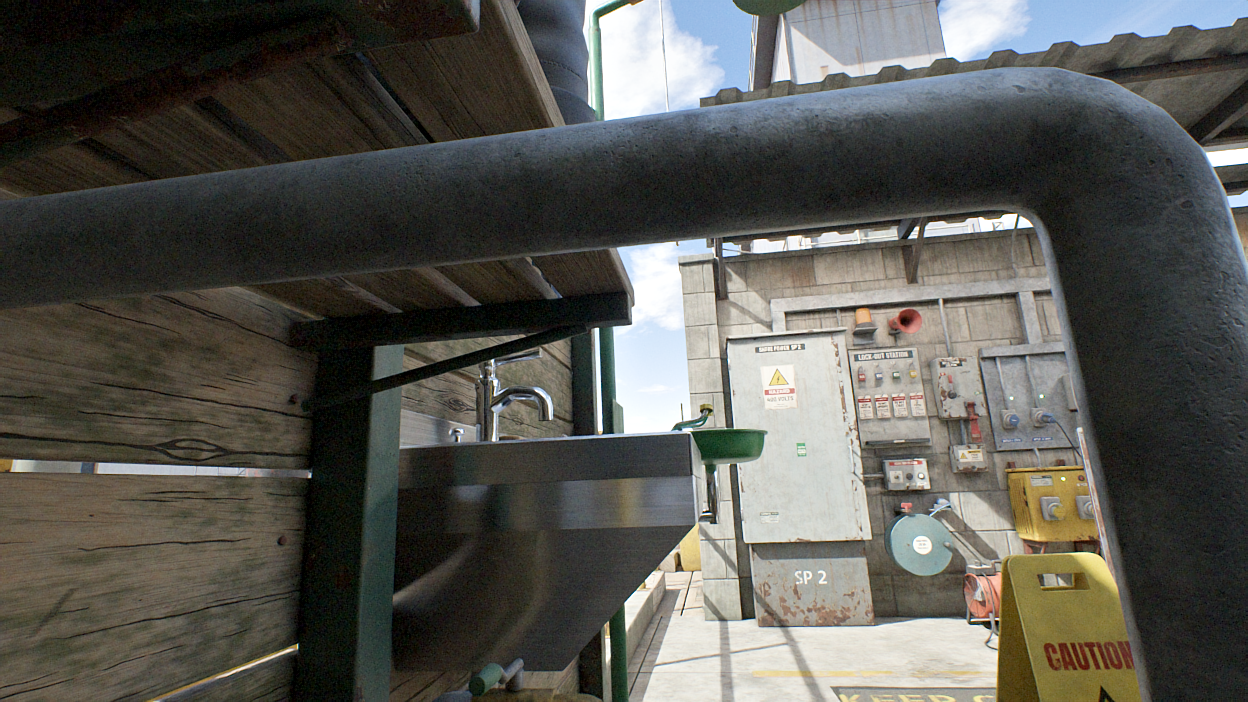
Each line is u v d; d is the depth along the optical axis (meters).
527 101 0.263
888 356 3.856
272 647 0.511
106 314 0.391
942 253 3.962
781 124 0.118
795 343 3.694
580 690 1.531
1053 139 0.110
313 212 0.132
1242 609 0.090
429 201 0.128
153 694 0.403
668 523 0.638
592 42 1.855
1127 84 2.926
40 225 0.142
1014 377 3.708
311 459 0.580
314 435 0.582
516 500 0.669
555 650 0.666
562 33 0.355
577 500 0.658
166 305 0.436
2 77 0.200
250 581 0.493
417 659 0.690
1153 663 0.099
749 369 3.703
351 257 0.137
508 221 0.128
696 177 0.120
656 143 0.121
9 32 0.190
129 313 0.407
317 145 0.289
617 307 0.517
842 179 0.118
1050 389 3.660
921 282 3.942
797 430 3.577
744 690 2.383
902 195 0.119
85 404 0.374
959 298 3.868
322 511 0.563
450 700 0.509
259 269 0.141
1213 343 0.097
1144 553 0.100
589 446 0.668
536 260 0.443
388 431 0.607
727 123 0.120
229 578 0.472
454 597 0.678
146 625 0.402
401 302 0.524
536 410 1.349
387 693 0.569
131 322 0.408
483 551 0.669
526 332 0.543
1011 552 3.513
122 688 0.383
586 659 1.543
